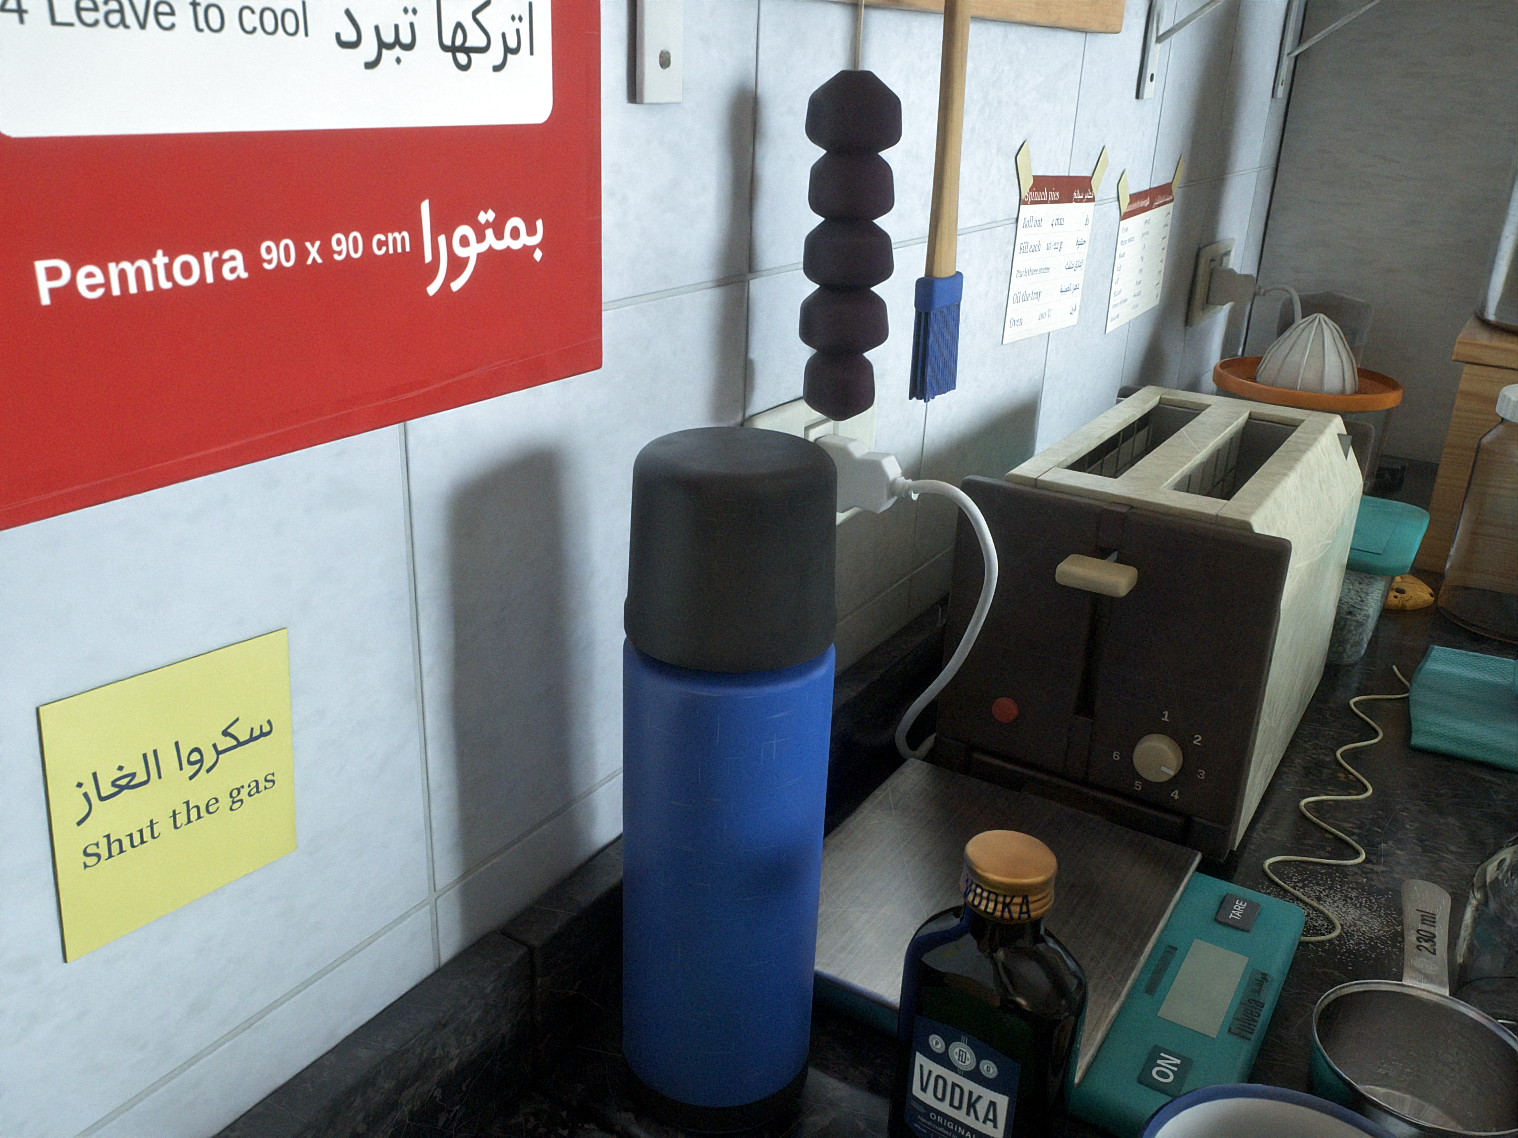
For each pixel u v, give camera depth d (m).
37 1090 0.345
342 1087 0.422
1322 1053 0.477
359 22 0.276
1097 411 1.049
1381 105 1.354
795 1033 0.494
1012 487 0.664
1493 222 1.331
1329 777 0.768
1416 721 0.832
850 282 0.522
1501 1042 0.492
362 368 0.299
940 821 0.658
